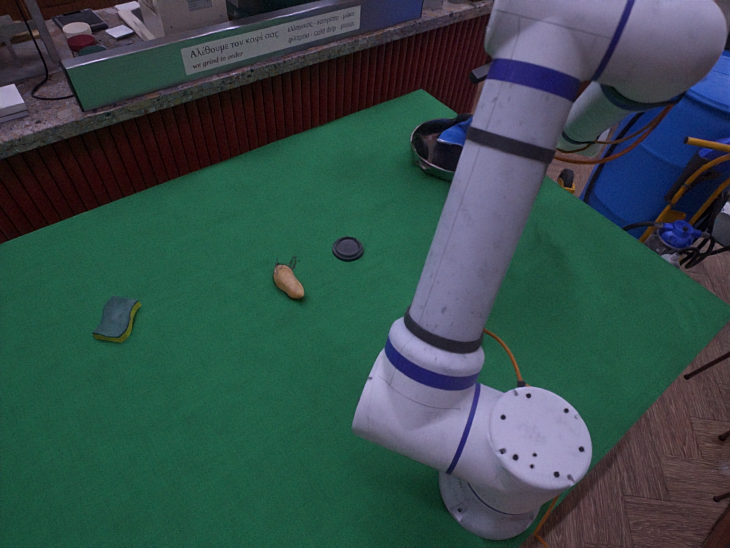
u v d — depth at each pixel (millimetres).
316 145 1551
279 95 1560
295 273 1206
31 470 866
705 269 2334
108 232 1248
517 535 858
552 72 542
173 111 1370
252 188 1397
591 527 1543
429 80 1990
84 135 1251
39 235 1224
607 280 1270
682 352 1139
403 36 1688
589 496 1605
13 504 828
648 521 1566
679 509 1597
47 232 1232
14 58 1277
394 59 1780
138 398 969
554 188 1501
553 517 1554
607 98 661
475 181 606
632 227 1844
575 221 1410
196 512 844
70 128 1186
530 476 650
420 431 710
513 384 1052
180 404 968
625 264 1312
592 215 1433
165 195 1352
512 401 719
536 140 572
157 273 1174
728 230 2525
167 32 1302
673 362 1119
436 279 663
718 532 1407
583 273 1279
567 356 1109
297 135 1578
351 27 1546
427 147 1477
